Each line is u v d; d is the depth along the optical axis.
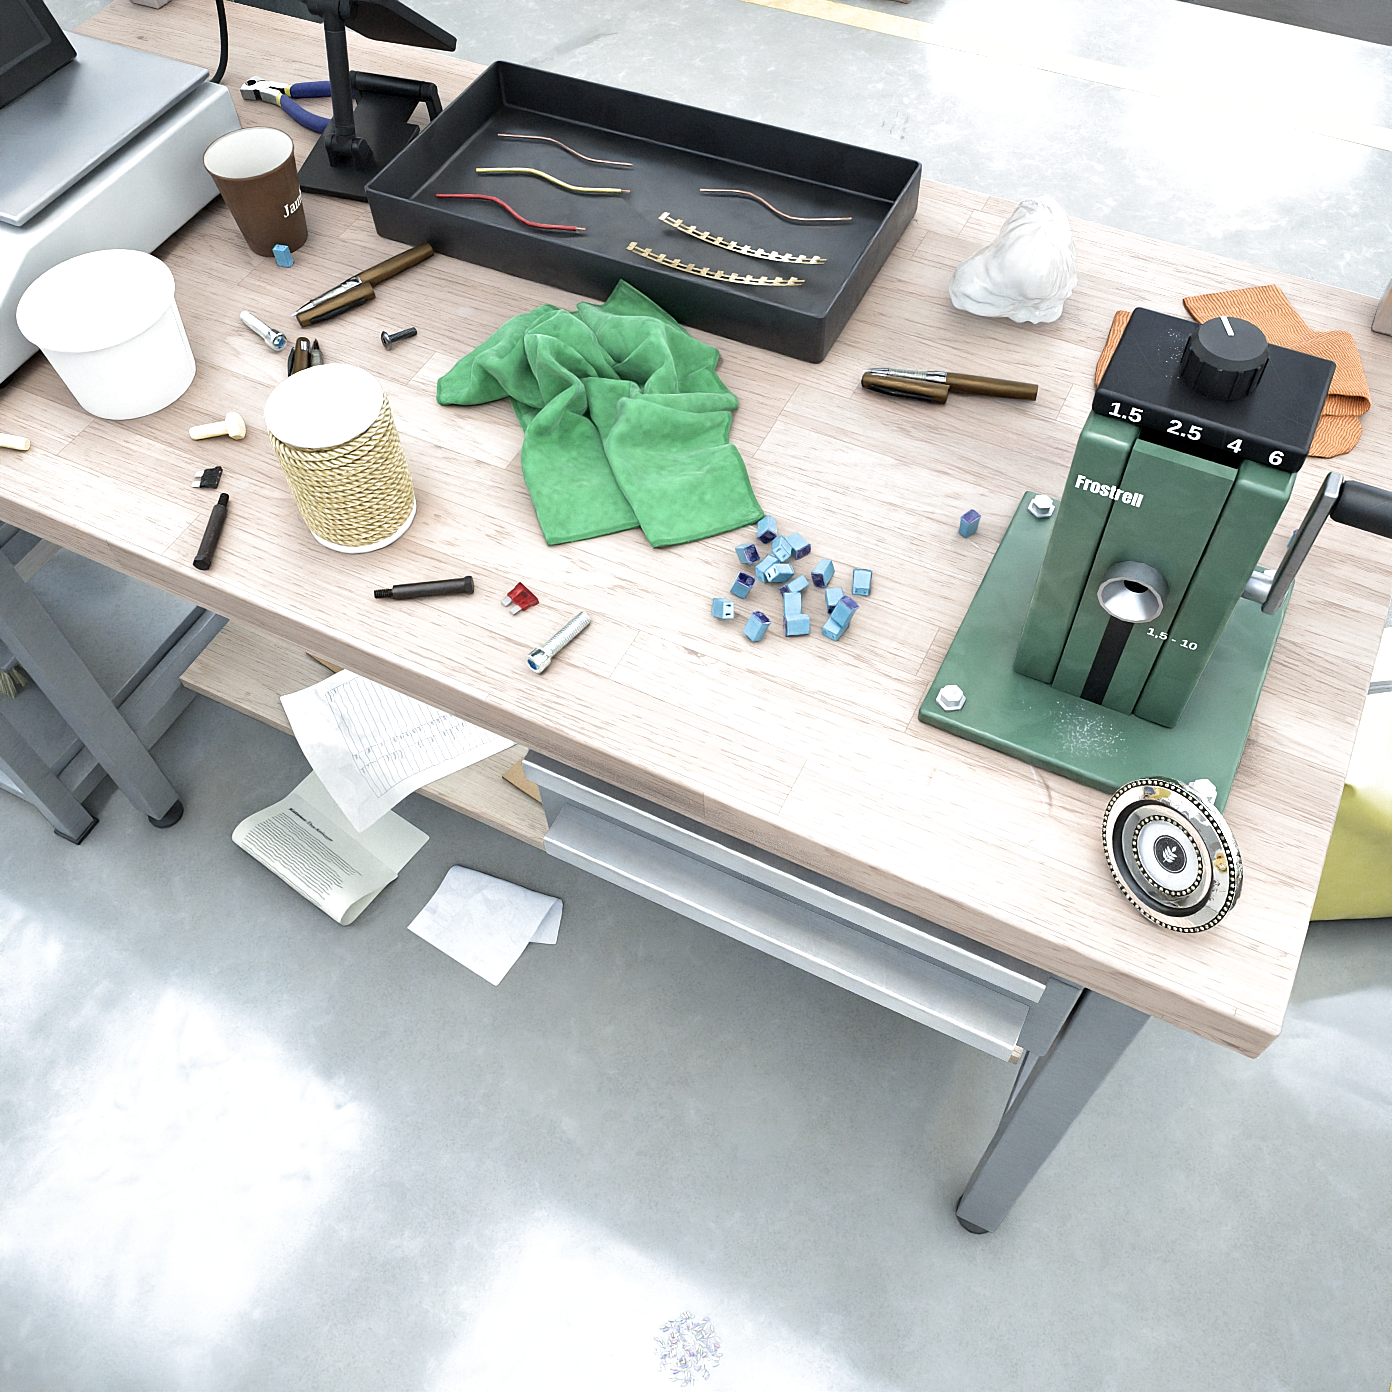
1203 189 2.503
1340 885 1.512
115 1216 1.464
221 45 1.188
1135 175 2.535
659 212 1.060
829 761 0.757
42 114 0.999
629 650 0.807
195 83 1.023
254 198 0.993
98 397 0.921
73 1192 1.481
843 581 0.834
